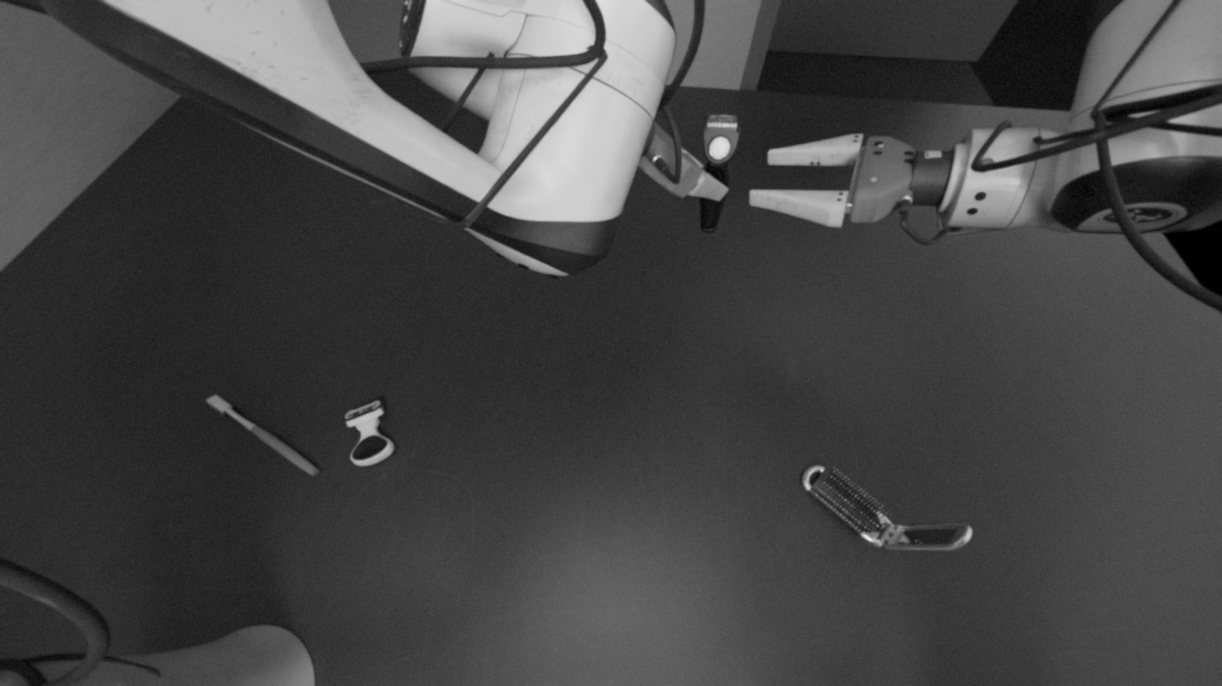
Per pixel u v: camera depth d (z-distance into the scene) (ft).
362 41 3.611
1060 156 1.101
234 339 2.083
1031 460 1.852
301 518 1.688
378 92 0.553
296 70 0.465
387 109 0.561
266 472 1.773
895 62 7.972
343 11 3.433
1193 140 0.883
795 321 2.189
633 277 2.313
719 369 2.045
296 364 2.022
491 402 1.943
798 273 2.346
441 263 2.339
